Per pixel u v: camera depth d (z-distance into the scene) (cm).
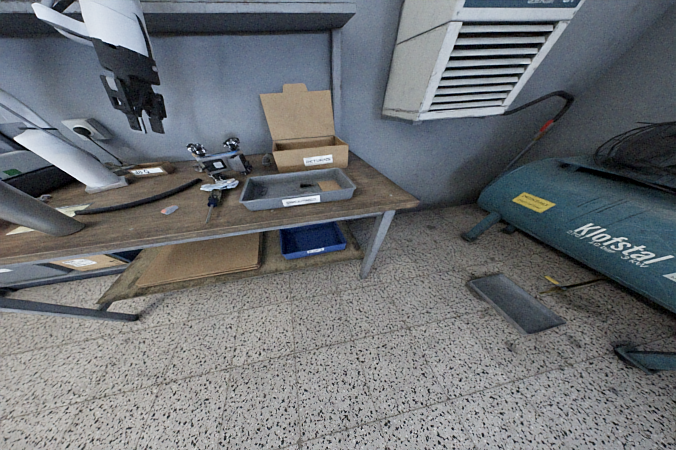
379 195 48.6
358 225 155.4
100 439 62.1
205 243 106.9
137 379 75.2
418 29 53.6
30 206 34.2
